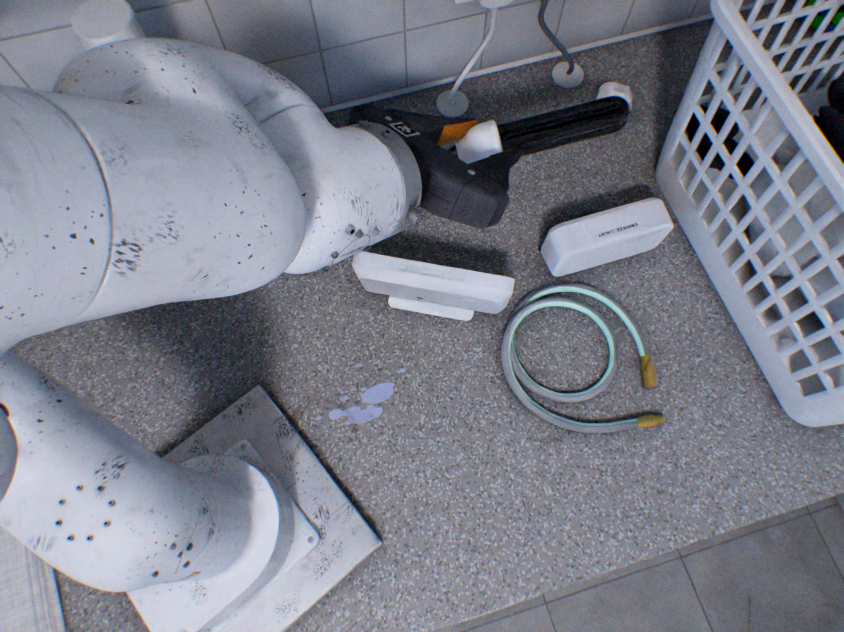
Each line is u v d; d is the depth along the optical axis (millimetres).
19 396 378
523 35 796
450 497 638
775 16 613
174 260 226
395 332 703
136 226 203
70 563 349
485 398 675
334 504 620
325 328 704
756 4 588
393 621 597
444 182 438
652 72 837
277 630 580
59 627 591
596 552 619
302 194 339
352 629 594
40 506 350
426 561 616
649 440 660
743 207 758
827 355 690
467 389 679
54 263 178
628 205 682
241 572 528
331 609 600
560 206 762
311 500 622
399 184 391
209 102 270
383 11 696
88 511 348
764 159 560
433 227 750
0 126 167
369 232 379
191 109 258
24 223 166
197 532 407
